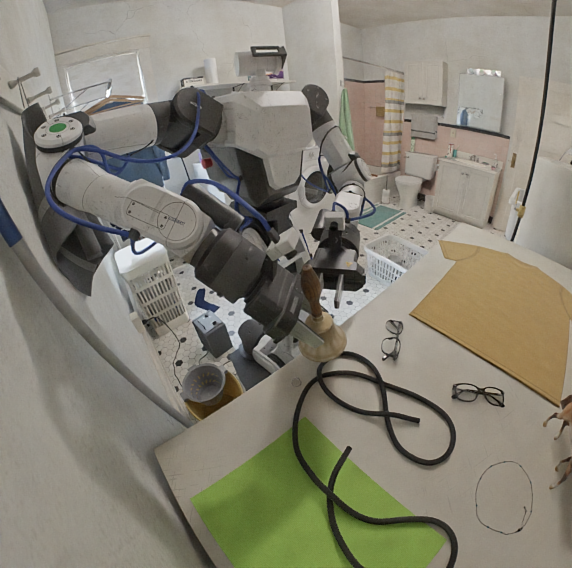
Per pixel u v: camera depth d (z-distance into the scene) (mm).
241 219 350
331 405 501
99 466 238
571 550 143
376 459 395
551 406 367
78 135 269
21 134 379
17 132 353
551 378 417
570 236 733
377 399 497
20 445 129
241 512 337
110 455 287
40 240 401
